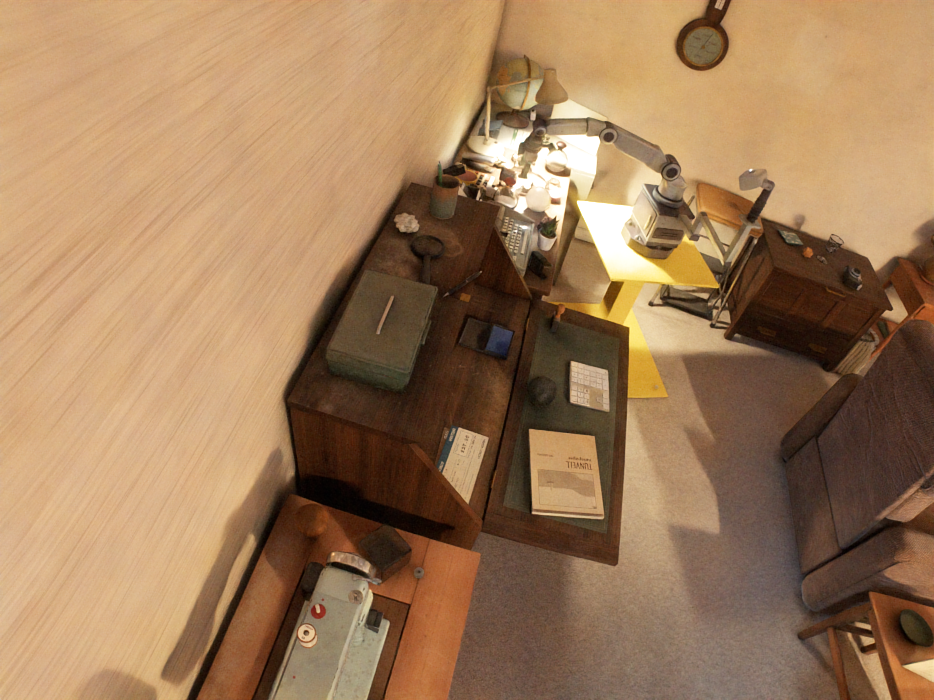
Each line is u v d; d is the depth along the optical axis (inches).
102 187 16.29
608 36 98.61
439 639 40.69
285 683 28.23
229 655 36.82
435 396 42.98
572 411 58.75
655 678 67.37
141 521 24.05
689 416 100.29
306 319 41.99
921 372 61.34
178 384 24.97
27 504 16.19
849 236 113.37
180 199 21.06
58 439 17.11
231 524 36.50
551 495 50.96
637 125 109.63
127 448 21.68
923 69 87.32
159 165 18.98
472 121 104.39
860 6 83.50
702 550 81.78
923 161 97.89
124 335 19.73
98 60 14.38
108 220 17.06
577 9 96.45
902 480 61.04
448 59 64.87
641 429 96.38
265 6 22.34
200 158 21.57
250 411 35.31
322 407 40.45
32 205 13.66
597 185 121.50
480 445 53.76
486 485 51.08
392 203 59.44
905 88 90.12
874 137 97.54
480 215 60.22
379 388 42.47
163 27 16.60
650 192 82.98
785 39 90.36
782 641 72.93
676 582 77.52
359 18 33.47
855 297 100.28
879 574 63.29
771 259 102.48
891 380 66.98
